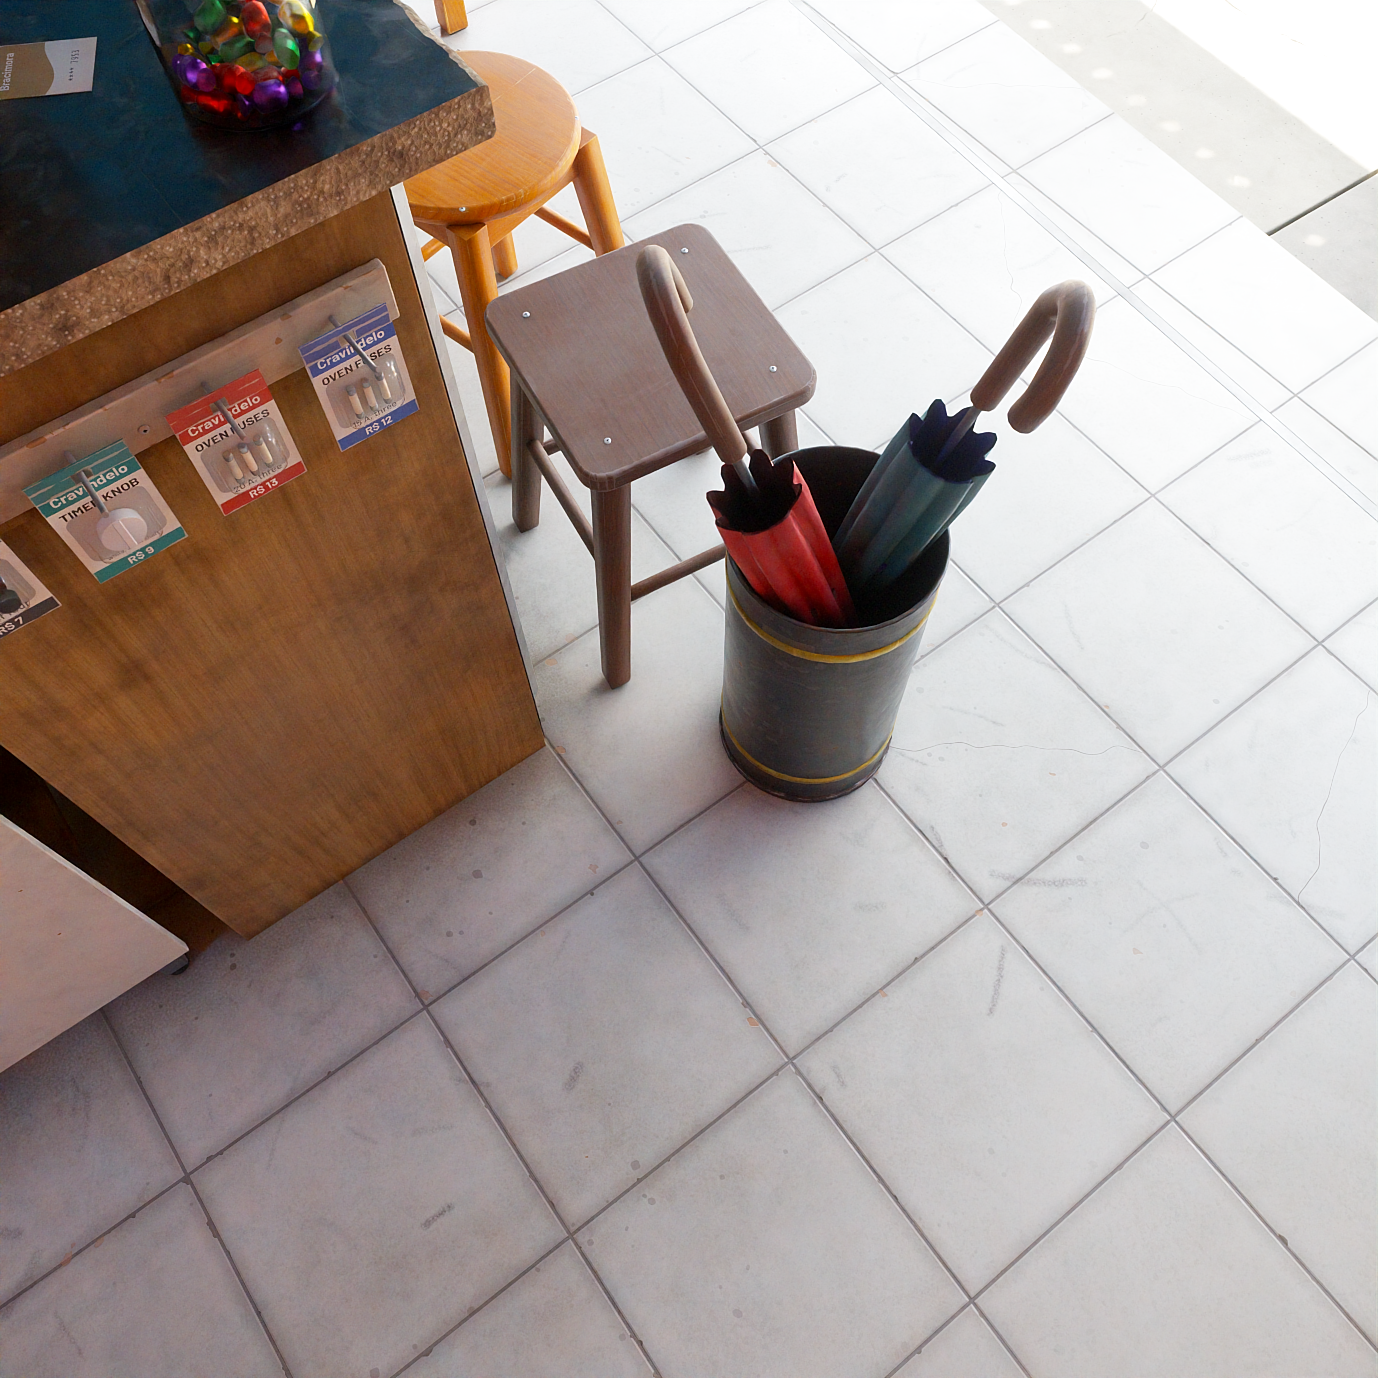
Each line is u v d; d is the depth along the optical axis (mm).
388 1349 1331
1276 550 1793
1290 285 2030
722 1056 1469
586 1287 1357
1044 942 1530
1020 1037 1477
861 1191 1400
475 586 1260
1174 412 1911
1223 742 1653
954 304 2017
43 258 724
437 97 786
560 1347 1331
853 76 2277
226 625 1062
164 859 1277
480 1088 1454
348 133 772
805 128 2213
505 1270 1365
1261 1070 1458
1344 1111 1436
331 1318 1345
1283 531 1808
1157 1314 1341
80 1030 1489
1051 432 1895
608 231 1715
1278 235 2082
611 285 1434
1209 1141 1422
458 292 2037
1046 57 2296
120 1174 1414
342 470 1008
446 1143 1426
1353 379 1938
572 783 1632
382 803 1486
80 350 778
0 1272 1369
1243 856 1579
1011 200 2126
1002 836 1594
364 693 1279
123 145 767
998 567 1783
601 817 1610
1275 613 1744
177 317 804
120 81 795
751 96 2254
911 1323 1339
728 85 2268
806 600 1249
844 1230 1381
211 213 740
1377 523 1813
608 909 1553
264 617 1086
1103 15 2350
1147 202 2120
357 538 1085
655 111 2237
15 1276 1367
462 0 2294
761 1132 1429
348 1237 1382
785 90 2260
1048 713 1675
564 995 1504
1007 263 2058
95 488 820
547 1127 1434
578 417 1345
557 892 1563
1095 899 1555
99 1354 1331
